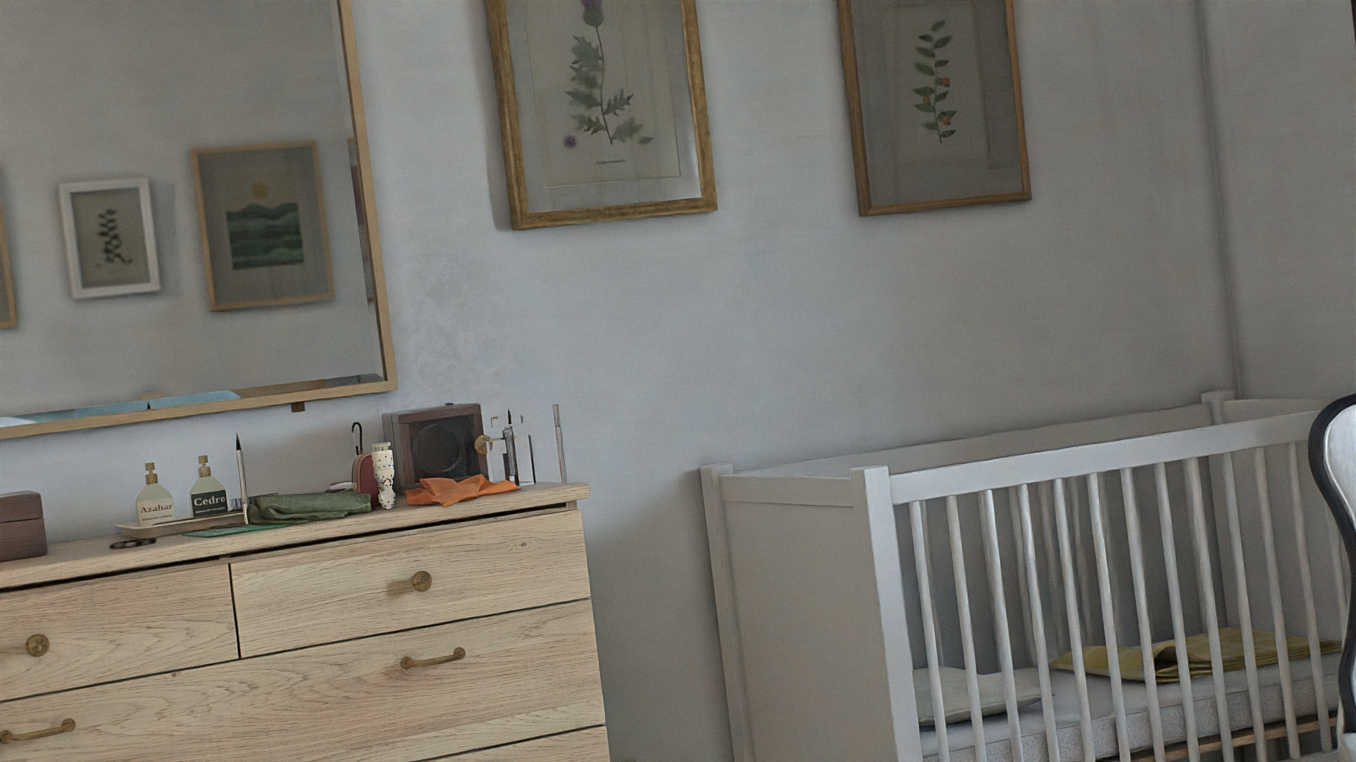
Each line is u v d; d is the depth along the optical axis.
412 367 4.259
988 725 4.126
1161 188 4.971
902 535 4.686
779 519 4.237
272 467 4.145
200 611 3.592
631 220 4.451
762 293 4.566
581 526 3.861
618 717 4.415
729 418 4.529
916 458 4.647
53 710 3.498
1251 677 4.229
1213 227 5.025
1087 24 4.901
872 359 4.666
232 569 3.614
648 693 4.442
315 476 4.178
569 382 4.389
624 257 4.443
